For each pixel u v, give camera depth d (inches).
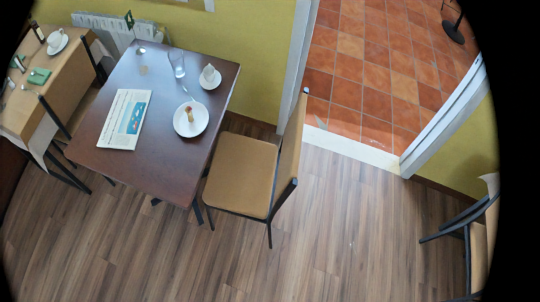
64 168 56.26
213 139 40.36
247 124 77.92
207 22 54.20
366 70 88.28
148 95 43.64
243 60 59.37
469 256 44.68
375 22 100.95
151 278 59.33
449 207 66.51
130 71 46.63
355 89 84.29
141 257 61.34
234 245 62.72
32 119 43.37
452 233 62.04
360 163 72.37
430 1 113.14
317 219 65.48
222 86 44.77
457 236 61.87
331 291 58.22
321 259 61.31
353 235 63.70
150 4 54.82
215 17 52.51
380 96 83.22
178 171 37.79
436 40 98.62
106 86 45.17
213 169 50.90
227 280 59.35
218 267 60.55
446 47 97.19
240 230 64.28
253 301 57.46
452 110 49.40
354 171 71.29
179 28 58.02
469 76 43.08
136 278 59.24
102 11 60.64
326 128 77.44
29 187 68.90
